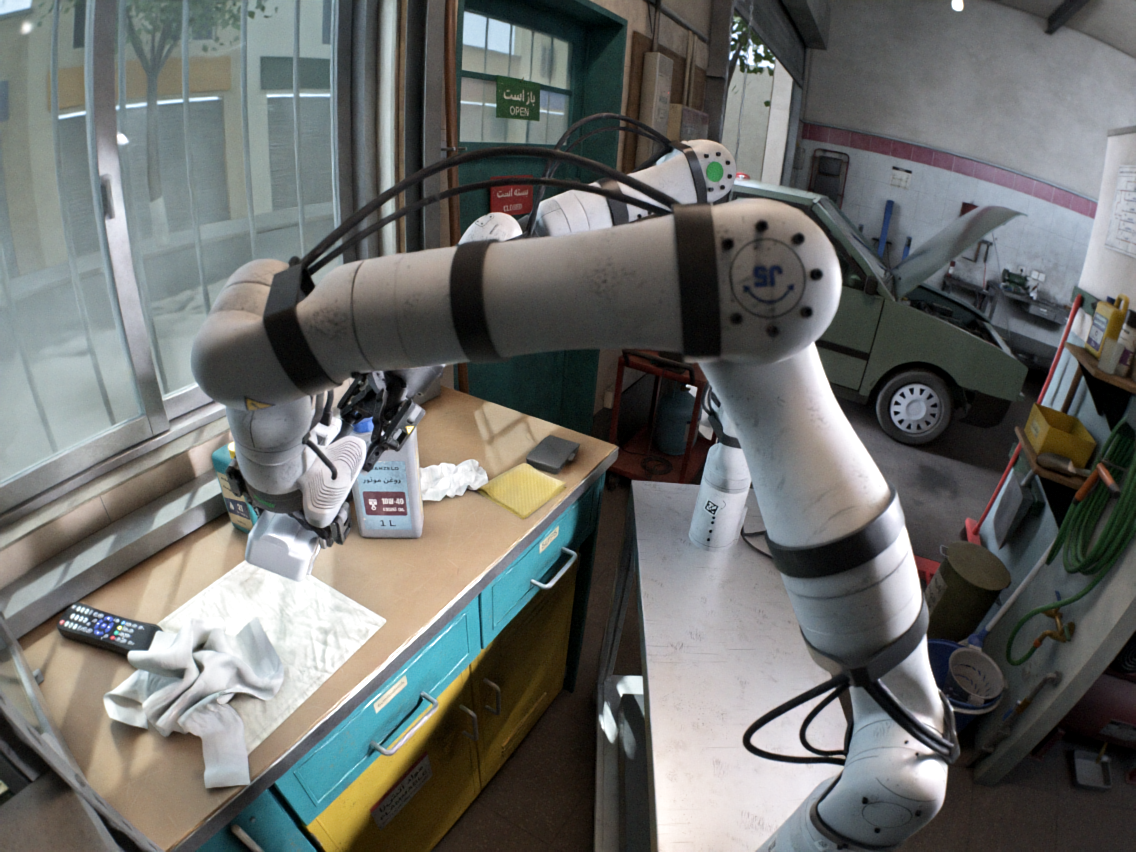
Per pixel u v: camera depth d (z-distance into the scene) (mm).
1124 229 1198
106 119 615
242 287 313
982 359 2804
